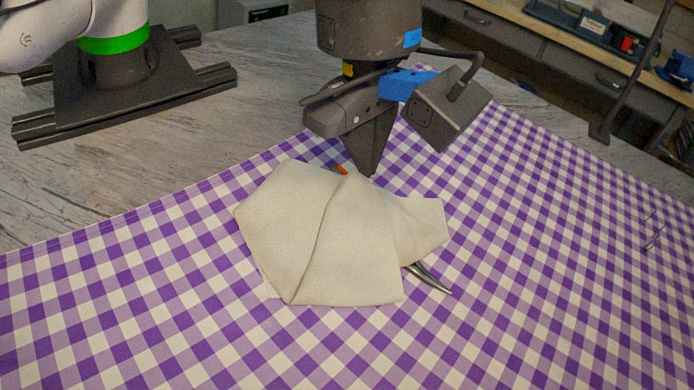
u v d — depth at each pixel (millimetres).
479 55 190
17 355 89
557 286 229
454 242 312
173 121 441
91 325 144
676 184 349
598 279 222
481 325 201
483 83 707
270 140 453
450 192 393
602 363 125
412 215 350
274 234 296
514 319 201
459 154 472
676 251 220
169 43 569
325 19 253
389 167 434
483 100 216
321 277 244
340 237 295
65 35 267
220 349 166
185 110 471
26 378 78
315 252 277
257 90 563
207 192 339
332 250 279
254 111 508
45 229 209
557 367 137
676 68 669
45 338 113
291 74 633
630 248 252
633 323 152
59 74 398
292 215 323
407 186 401
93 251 214
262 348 175
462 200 379
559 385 120
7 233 180
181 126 436
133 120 418
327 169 416
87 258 204
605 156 459
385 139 306
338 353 179
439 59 796
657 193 340
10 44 196
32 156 286
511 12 1137
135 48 428
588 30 950
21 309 123
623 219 306
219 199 334
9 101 348
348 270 259
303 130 487
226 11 1919
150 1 1680
